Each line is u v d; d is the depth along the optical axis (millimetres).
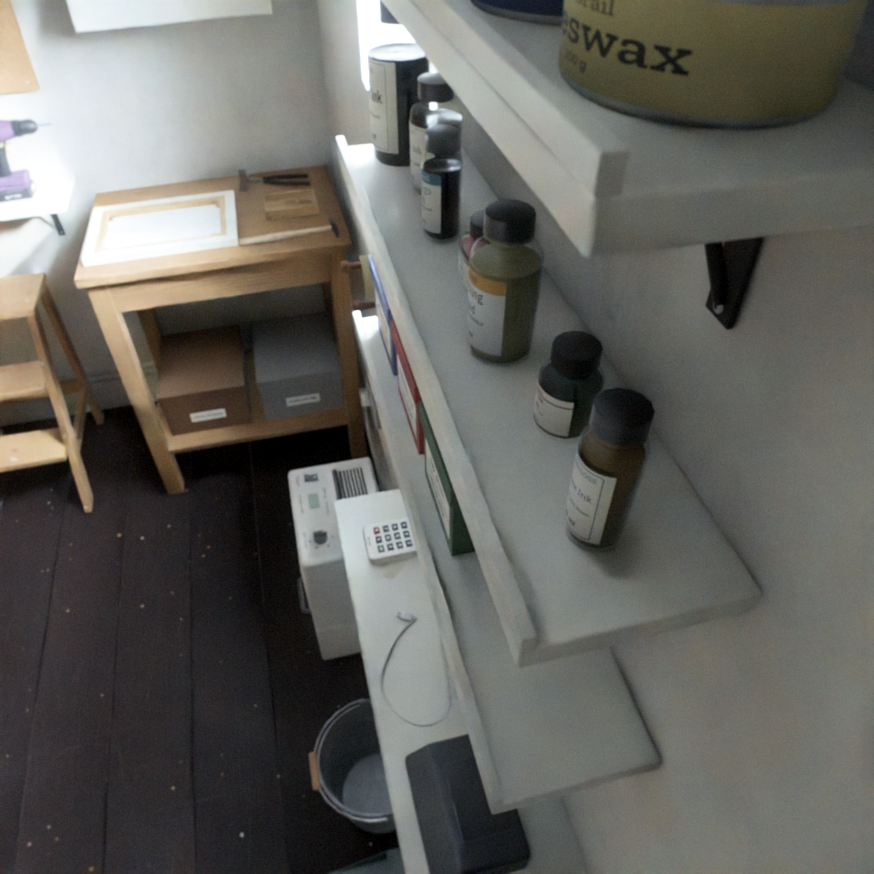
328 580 1677
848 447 285
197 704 1855
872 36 236
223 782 1711
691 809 487
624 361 475
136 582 2129
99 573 2152
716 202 184
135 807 1665
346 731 1642
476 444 437
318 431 2600
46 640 1986
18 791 1686
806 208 193
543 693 560
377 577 1054
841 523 296
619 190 175
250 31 1951
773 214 192
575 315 535
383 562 1069
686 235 190
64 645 1975
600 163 169
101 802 1672
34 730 1797
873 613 286
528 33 282
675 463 425
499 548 366
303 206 1976
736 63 194
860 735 304
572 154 182
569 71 228
